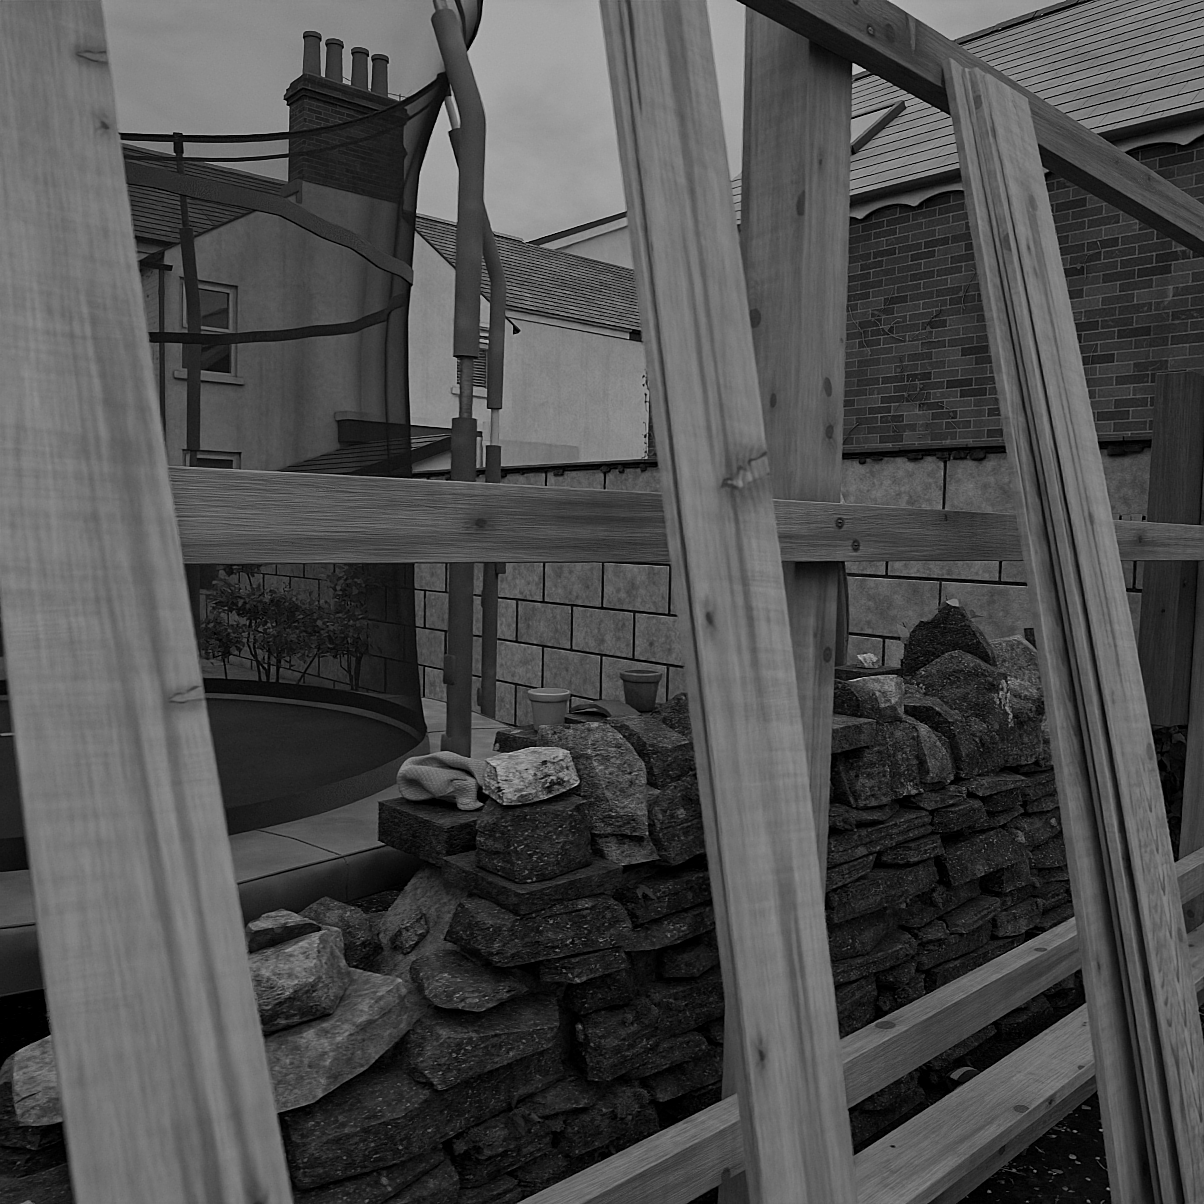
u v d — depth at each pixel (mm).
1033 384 1461
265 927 1353
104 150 869
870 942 2015
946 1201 1741
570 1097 1499
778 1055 936
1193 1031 1417
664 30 1054
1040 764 2420
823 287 1425
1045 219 1553
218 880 715
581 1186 1200
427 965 1450
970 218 1478
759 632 1005
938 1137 1673
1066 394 1489
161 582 767
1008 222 1482
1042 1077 1866
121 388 803
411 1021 1441
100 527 755
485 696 3168
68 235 822
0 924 1435
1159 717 2674
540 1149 1474
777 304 1430
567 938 1457
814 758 1481
